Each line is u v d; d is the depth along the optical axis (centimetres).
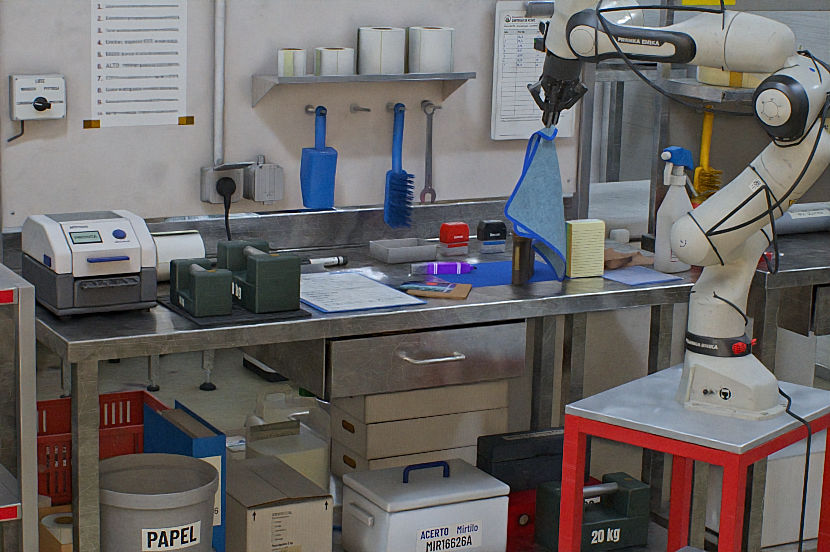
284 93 398.2
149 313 347.4
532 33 422.6
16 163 372.5
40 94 368.4
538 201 372.7
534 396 459.3
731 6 442.2
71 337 327.5
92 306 342.3
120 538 345.1
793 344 506.4
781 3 449.4
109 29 376.3
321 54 391.4
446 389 448.1
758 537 421.6
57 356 647.1
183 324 339.7
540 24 364.2
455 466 406.0
